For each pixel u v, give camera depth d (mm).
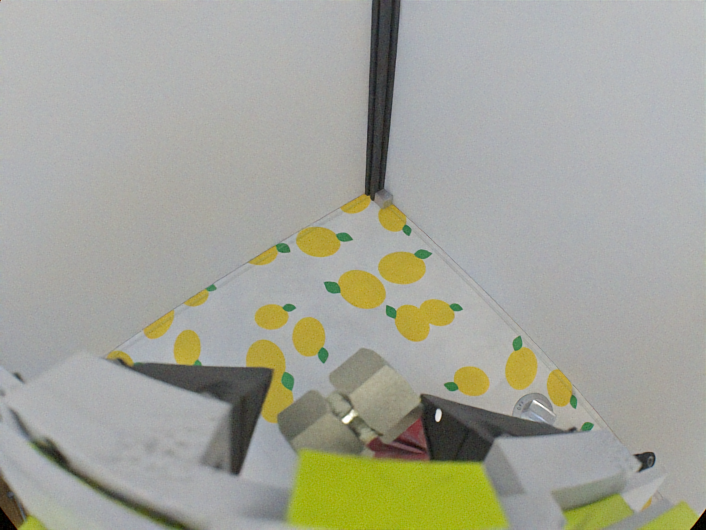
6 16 65
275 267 409
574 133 194
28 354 230
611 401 268
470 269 395
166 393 59
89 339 297
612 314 234
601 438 63
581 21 136
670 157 133
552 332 318
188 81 208
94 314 284
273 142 309
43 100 130
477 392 324
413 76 297
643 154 151
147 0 138
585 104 173
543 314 319
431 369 341
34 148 145
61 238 207
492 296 383
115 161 208
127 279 293
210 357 344
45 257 202
